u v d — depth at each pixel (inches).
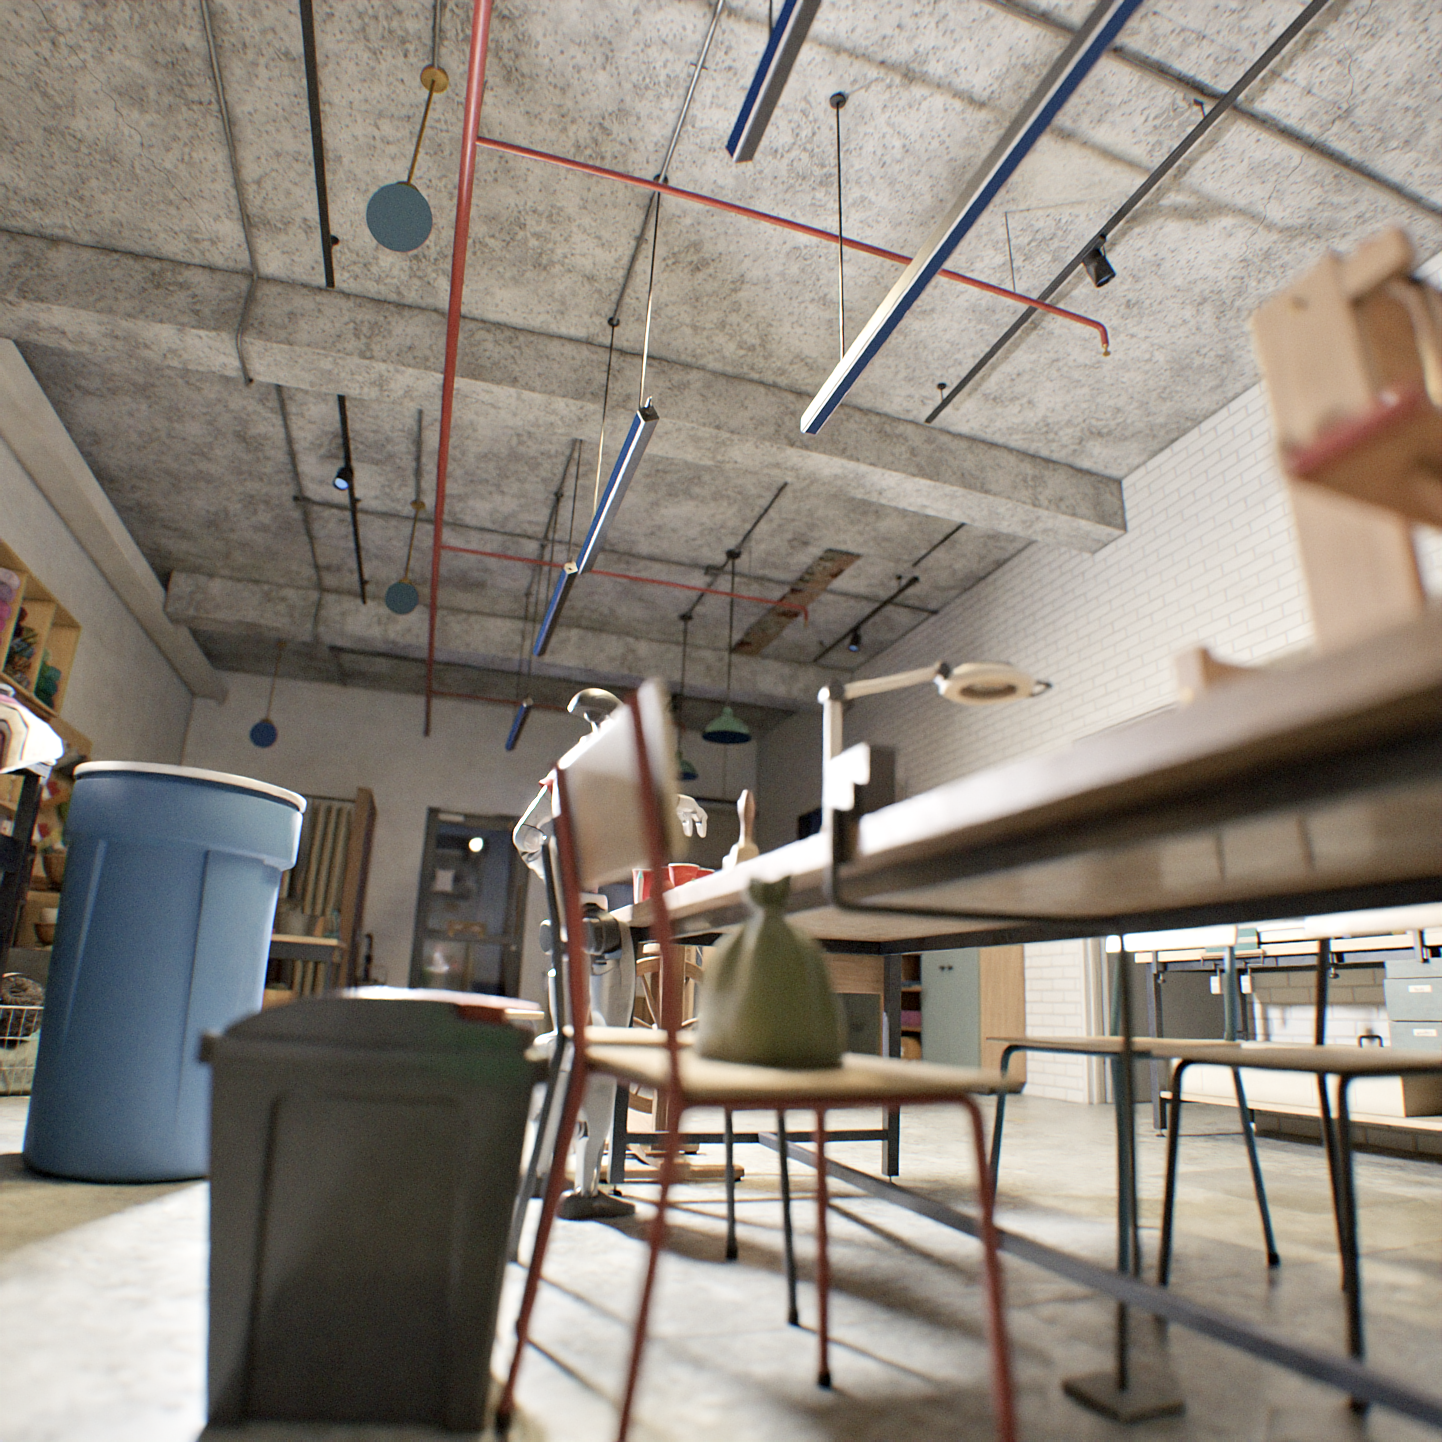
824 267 142.53
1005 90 109.69
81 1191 72.51
